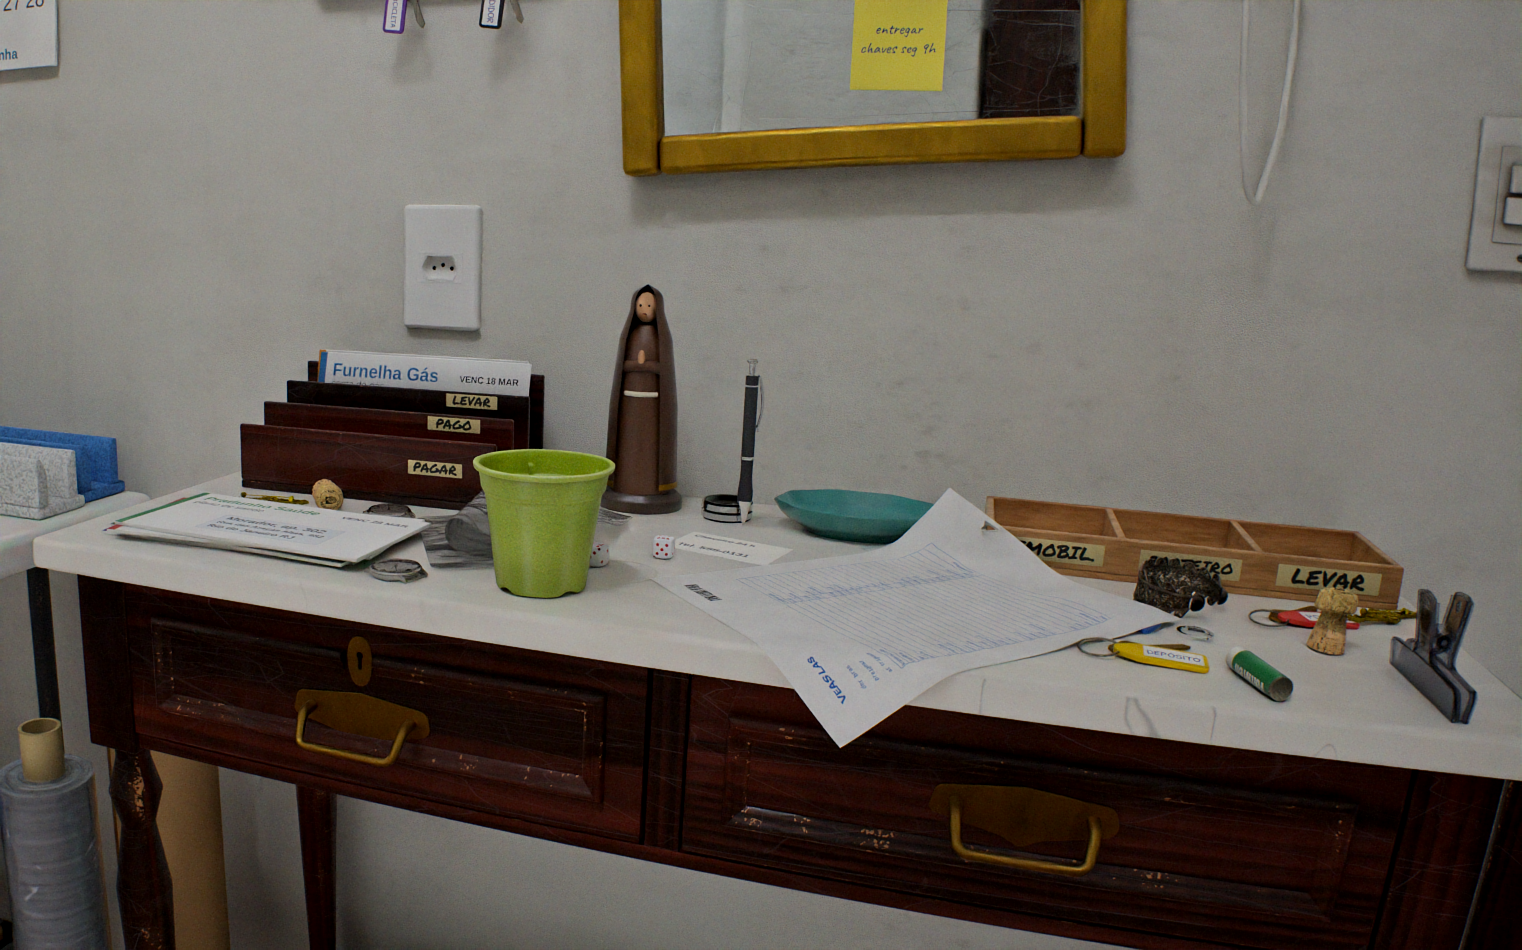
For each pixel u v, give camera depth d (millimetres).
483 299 1102
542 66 1041
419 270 1111
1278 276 860
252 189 1171
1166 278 890
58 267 1280
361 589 752
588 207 1050
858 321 983
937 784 662
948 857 661
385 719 789
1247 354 878
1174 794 611
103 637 872
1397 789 571
